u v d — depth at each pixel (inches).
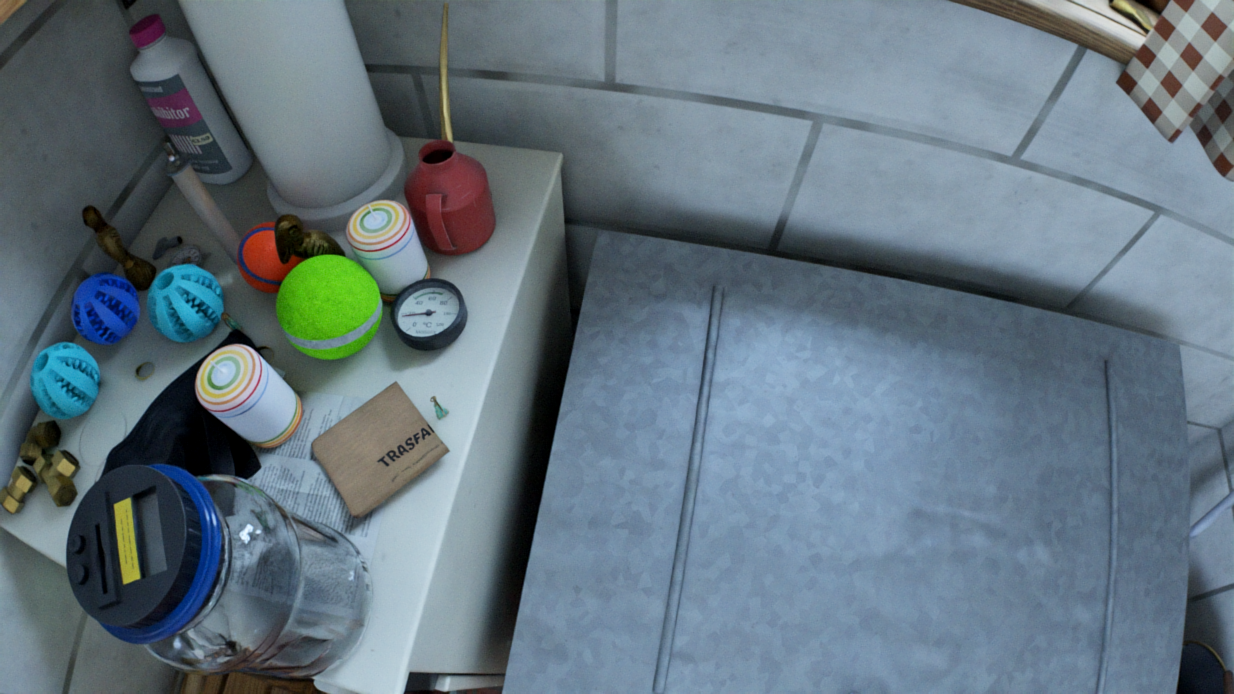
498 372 20.18
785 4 19.09
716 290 25.27
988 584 21.14
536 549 22.38
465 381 18.68
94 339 17.91
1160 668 19.10
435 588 16.64
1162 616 19.87
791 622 21.16
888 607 21.13
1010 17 15.64
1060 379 23.63
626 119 25.07
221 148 21.83
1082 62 17.29
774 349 24.56
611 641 21.22
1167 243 22.75
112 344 19.36
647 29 21.11
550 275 26.43
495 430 21.07
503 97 25.16
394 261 18.26
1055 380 23.63
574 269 35.27
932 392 23.71
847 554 21.85
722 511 22.58
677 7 20.09
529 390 26.05
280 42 15.38
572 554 22.28
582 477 23.19
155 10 19.79
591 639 21.27
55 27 14.83
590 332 25.08
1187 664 29.24
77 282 19.53
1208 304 24.88
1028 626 20.46
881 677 20.31
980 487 22.37
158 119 20.34
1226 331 25.98
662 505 22.74
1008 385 23.66
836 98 21.96
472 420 18.02
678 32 20.98
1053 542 21.45
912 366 24.10
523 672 20.95
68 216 18.40
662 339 24.87
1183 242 22.28
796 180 26.10
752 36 20.49
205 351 19.21
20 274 16.48
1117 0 15.22
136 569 8.25
